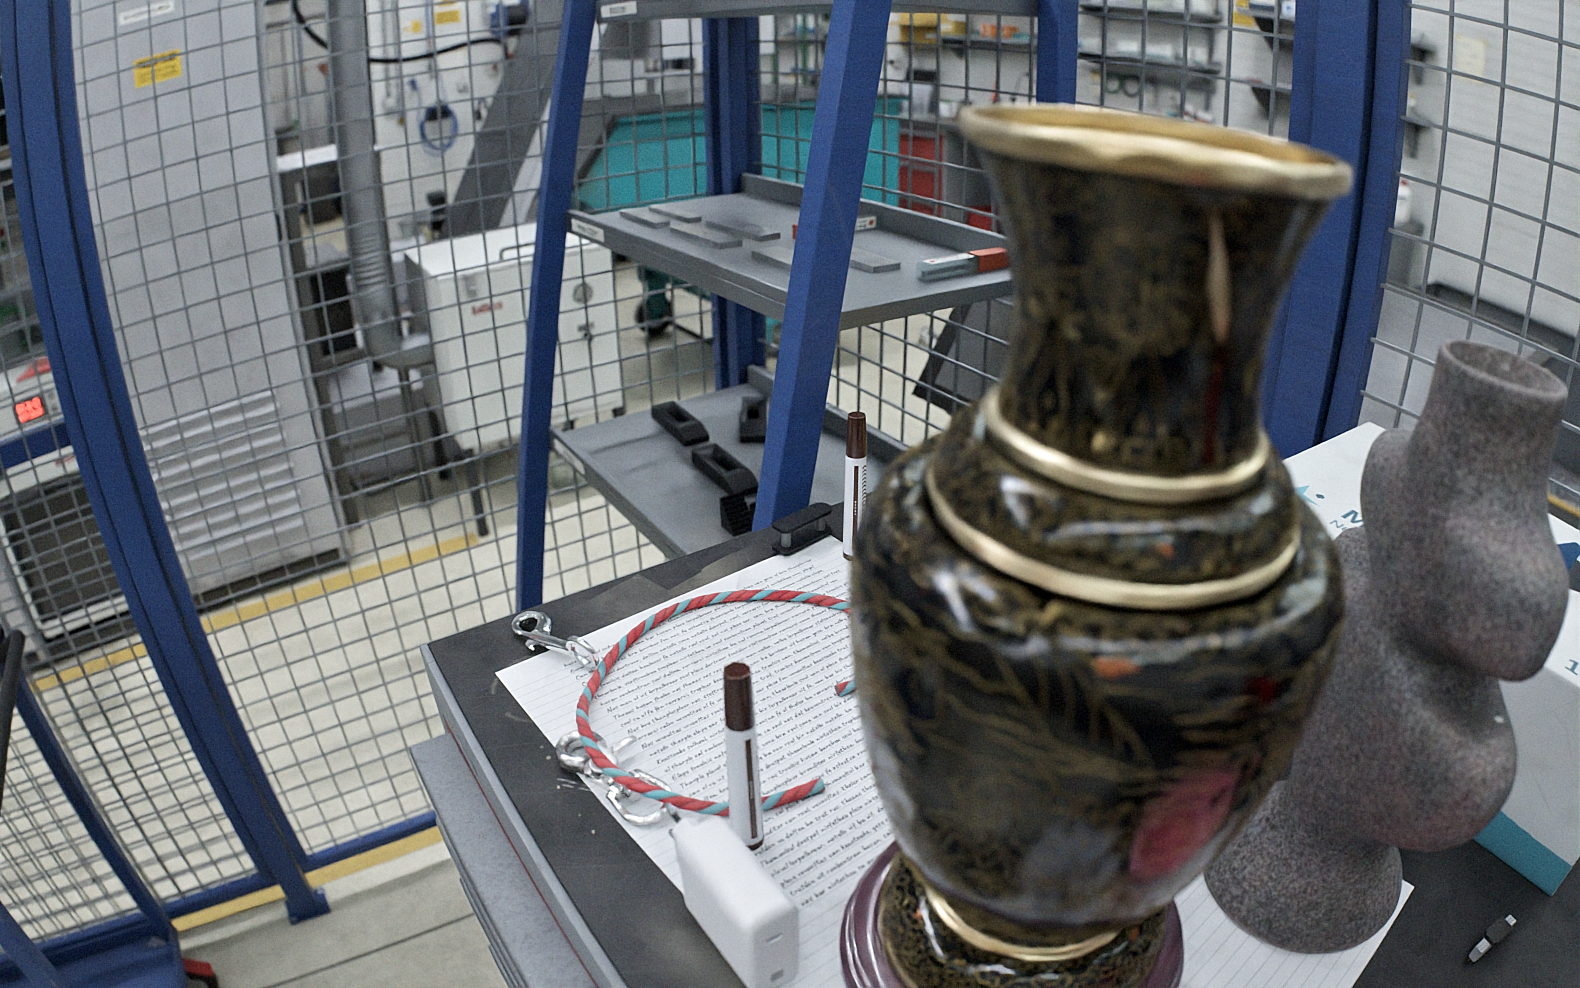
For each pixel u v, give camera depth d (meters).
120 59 1.641
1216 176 0.183
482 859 0.541
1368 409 1.839
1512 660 0.263
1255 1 3.520
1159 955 0.368
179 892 1.363
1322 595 0.241
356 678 2.179
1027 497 0.247
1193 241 0.200
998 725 0.243
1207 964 0.398
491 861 0.540
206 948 1.418
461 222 3.263
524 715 0.579
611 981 0.412
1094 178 0.198
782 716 0.578
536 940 0.489
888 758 0.292
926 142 5.348
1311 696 0.242
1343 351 0.709
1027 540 0.245
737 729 0.438
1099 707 0.228
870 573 0.278
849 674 0.613
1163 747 0.229
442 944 1.510
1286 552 0.246
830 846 0.485
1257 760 0.240
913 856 0.317
